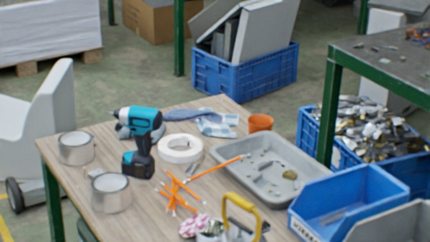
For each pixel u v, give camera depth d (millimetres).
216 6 4107
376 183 1624
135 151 1803
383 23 3458
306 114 3145
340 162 2947
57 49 4405
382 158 2793
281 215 1649
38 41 4316
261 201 1693
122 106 3989
